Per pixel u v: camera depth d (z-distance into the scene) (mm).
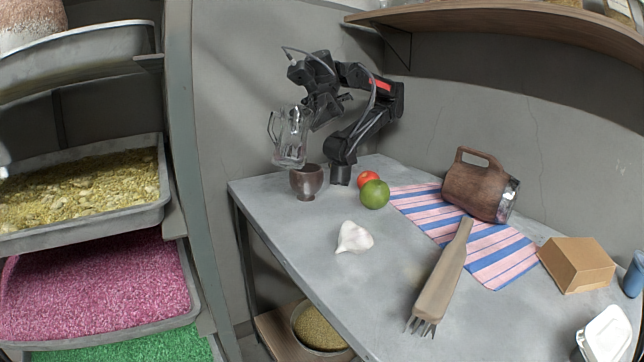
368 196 560
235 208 753
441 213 575
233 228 824
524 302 300
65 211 248
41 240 176
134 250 454
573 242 344
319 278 388
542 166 515
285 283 1049
